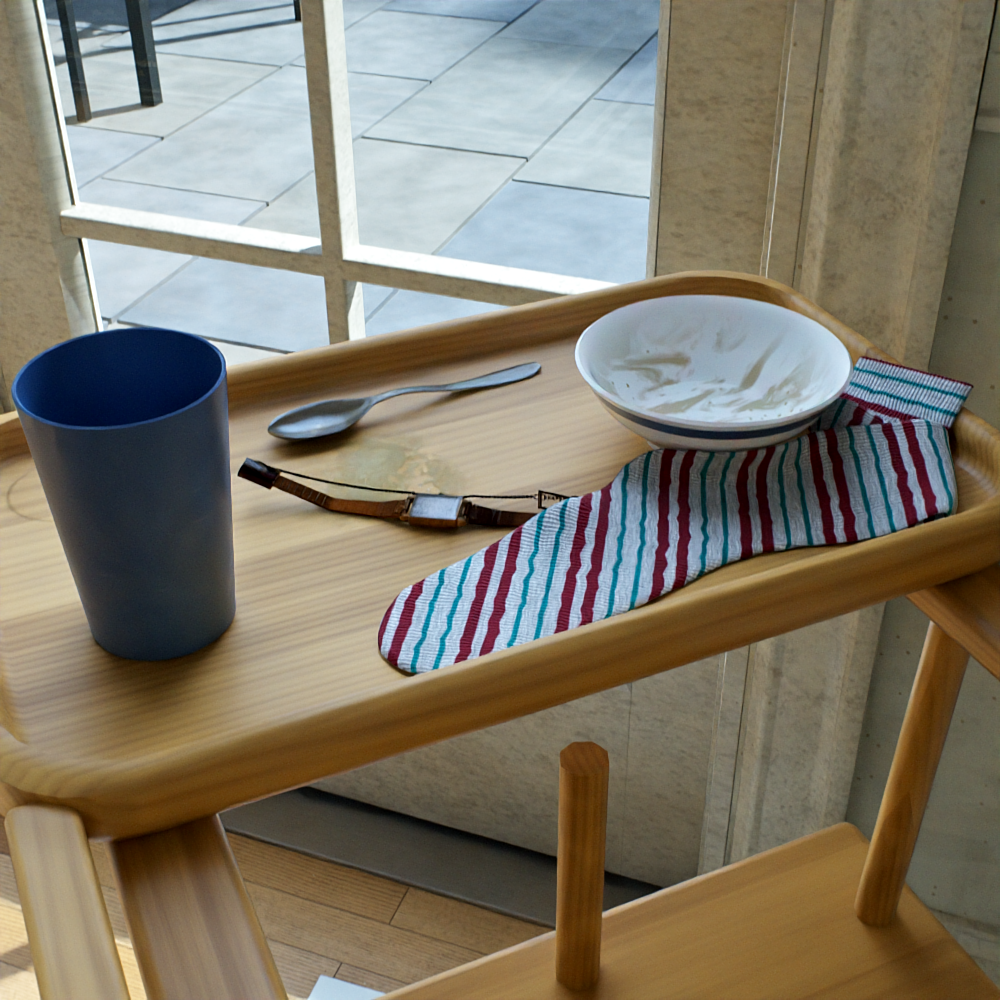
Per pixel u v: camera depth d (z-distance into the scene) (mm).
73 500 492
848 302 907
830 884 710
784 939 682
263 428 681
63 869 440
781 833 1180
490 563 584
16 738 500
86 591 524
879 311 903
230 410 694
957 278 887
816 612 564
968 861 1140
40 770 465
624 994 657
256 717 511
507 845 1461
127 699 520
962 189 856
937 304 876
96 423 540
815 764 1126
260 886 1426
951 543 577
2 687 520
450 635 545
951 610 589
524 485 638
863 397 689
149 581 512
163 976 435
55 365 519
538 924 1383
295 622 557
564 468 649
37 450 487
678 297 701
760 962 671
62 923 422
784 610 555
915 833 663
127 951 1361
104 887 1426
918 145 838
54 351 517
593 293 762
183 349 529
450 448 665
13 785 465
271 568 587
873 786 1134
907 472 618
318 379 711
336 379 714
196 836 482
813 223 892
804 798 1150
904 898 702
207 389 530
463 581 574
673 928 688
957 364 917
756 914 695
